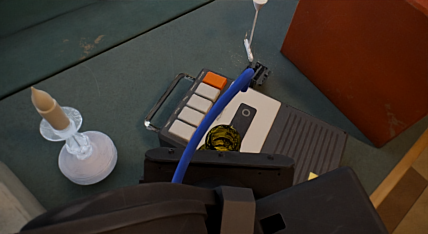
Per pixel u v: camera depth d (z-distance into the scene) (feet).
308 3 1.565
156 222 0.253
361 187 0.414
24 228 0.261
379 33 1.304
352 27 1.407
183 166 0.455
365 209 0.398
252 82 1.708
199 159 0.696
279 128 1.435
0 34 1.804
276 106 1.494
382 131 1.549
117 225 0.233
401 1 1.163
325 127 1.465
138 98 1.659
